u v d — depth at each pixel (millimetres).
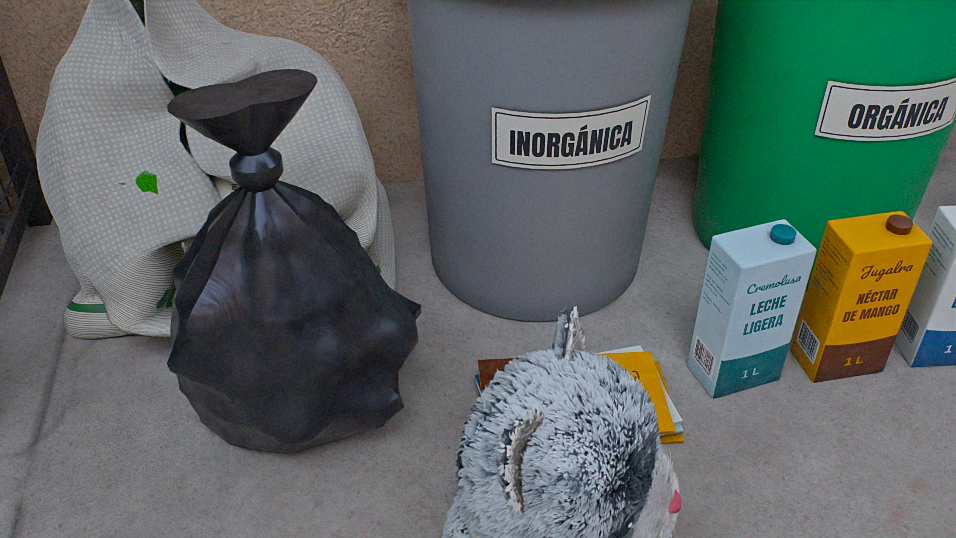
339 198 1039
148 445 1036
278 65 1056
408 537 945
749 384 1098
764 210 1187
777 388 1106
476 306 1205
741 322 1022
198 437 1045
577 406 713
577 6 908
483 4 924
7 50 1219
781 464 1018
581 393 724
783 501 981
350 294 918
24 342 1162
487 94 989
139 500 979
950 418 1071
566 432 703
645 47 968
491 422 721
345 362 919
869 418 1070
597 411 722
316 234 896
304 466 1014
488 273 1155
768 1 1041
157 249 1017
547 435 698
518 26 926
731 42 1121
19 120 1264
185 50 1048
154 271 1034
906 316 1135
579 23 920
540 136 1002
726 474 1008
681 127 1463
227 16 1238
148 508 971
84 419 1065
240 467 1013
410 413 1073
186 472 1007
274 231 880
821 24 1011
